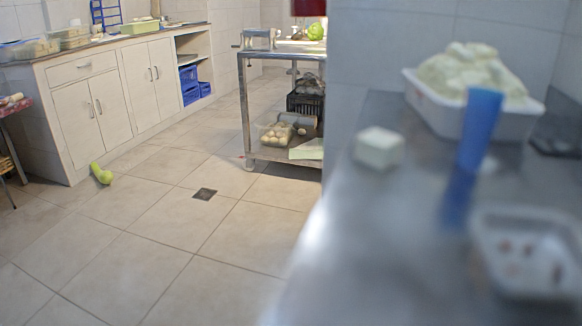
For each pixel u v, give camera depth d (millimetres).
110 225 1701
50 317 1112
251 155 2160
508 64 942
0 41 1934
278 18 5375
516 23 871
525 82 947
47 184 2094
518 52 911
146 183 2120
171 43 2885
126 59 2384
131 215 1792
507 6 857
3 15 1908
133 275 1378
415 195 502
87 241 1567
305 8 1128
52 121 1826
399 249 393
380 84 1128
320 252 391
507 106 634
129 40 2366
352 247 398
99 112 2222
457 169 579
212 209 1860
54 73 1771
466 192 507
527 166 589
